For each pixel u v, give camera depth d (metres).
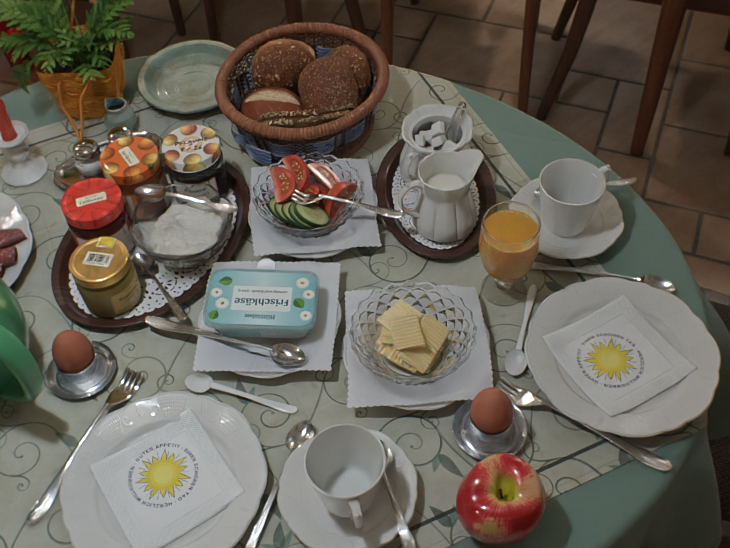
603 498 0.938
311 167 1.178
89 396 1.041
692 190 2.222
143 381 1.050
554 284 1.112
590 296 1.080
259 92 1.274
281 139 1.194
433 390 1.007
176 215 1.137
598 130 2.368
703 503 1.018
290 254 1.137
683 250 2.106
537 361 1.022
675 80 2.481
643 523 0.942
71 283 1.140
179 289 1.126
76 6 2.400
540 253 1.144
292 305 1.045
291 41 1.281
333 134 1.210
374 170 1.248
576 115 2.407
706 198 2.203
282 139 1.179
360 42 1.290
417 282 1.123
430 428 0.996
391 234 1.174
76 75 1.261
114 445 0.986
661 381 1.011
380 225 1.185
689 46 2.565
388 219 1.172
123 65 1.349
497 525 0.861
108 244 1.079
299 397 1.028
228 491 0.949
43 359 1.075
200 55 1.403
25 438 1.010
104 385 1.039
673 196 2.212
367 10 2.736
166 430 0.999
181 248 1.102
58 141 1.313
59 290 1.123
